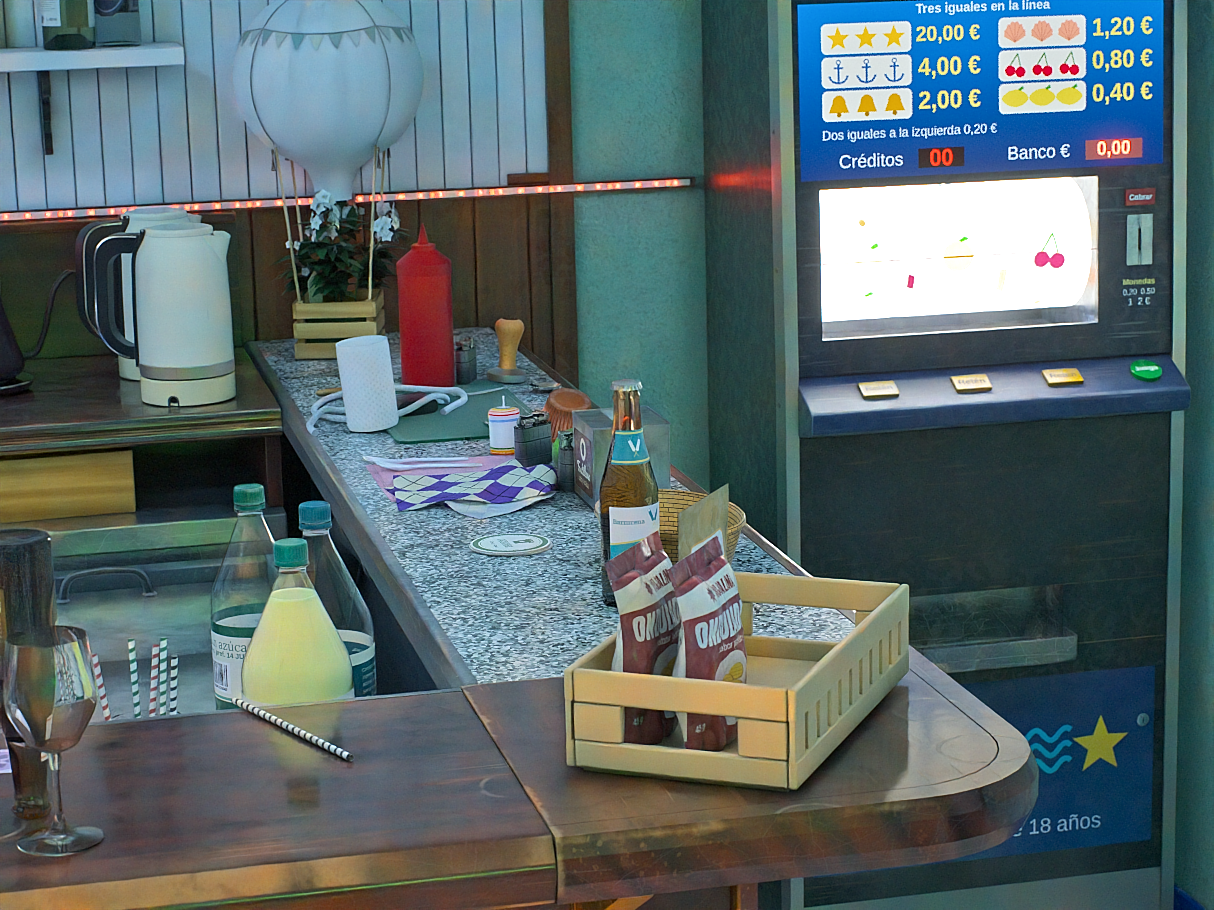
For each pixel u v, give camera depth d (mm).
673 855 2059
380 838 2047
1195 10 4211
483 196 4373
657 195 4456
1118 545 4249
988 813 2130
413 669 3407
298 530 4424
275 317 4344
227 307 3843
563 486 3203
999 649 4169
